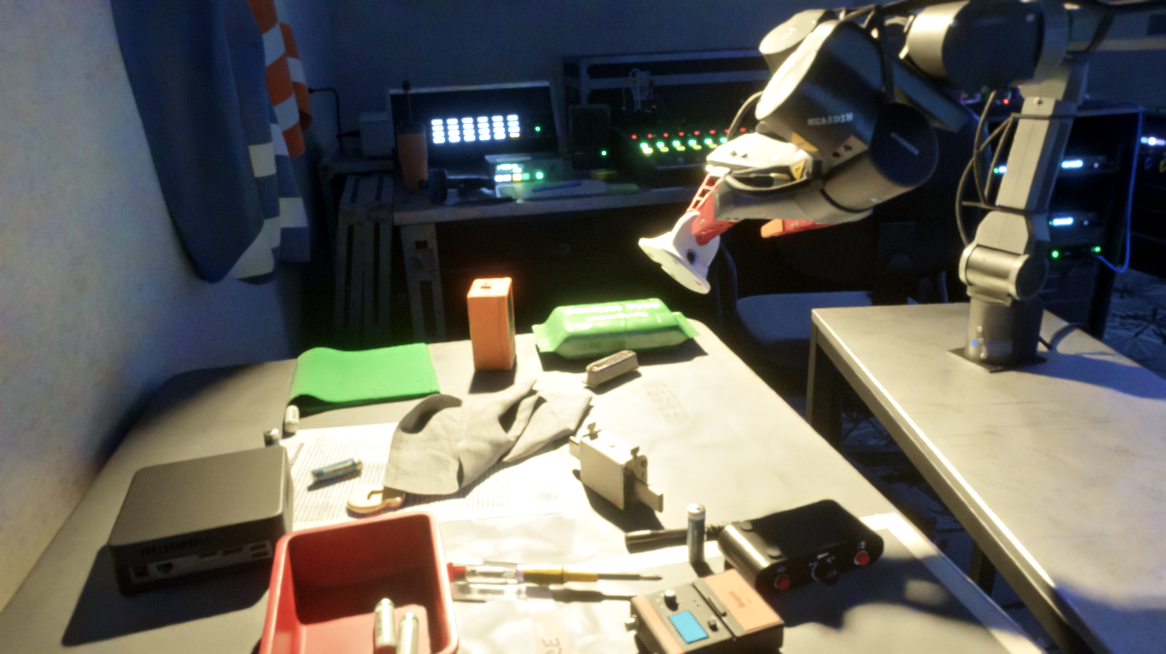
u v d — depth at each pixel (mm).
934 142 513
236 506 682
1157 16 477
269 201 1310
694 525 647
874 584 629
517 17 4443
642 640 571
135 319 1048
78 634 611
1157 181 3779
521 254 2787
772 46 788
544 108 2656
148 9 1159
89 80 981
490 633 595
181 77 1206
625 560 669
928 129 513
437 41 4403
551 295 2983
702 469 803
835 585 630
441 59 4437
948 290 2570
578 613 611
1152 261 3937
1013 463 829
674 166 2188
